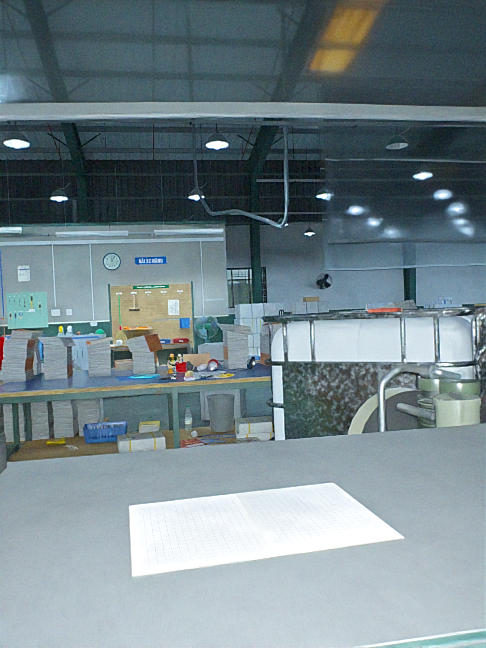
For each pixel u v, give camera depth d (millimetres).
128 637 515
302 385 2690
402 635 500
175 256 11031
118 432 4877
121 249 10861
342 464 1052
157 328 10895
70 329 10483
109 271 10832
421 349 2462
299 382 2696
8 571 662
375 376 2524
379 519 771
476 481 919
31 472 1089
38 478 1045
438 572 614
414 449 1138
